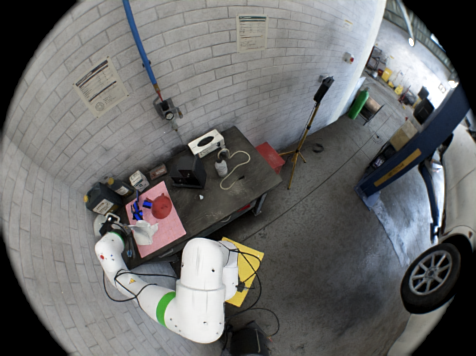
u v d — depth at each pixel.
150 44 0.384
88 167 0.622
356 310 1.097
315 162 2.061
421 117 0.587
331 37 0.720
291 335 1.086
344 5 0.371
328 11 0.458
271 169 1.000
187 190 0.950
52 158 0.366
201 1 0.299
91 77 0.311
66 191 0.526
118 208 0.880
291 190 1.889
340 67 1.137
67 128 0.368
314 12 0.474
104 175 0.760
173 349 0.526
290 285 1.396
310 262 1.496
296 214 1.755
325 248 1.551
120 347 0.238
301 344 0.995
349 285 1.295
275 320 1.209
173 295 0.299
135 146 0.788
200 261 0.291
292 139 2.063
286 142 2.032
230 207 0.898
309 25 0.584
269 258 1.550
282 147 2.096
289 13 0.476
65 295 0.188
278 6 0.419
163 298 0.281
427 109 0.472
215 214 0.882
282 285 1.404
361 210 1.717
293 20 0.531
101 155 0.648
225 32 0.506
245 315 1.259
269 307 1.293
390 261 1.311
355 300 1.176
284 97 1.204
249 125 1.296
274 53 0.748
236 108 1.042
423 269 0.374
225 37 0.534
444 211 0.410
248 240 1.647
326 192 1.859
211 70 0.682
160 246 0.794
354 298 1.193
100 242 0.361
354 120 2.523
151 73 0.475
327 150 2.156
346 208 1.747
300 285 1.385
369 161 2.069
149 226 0.839
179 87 0.669
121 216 0.872
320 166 2.032
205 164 1.029
